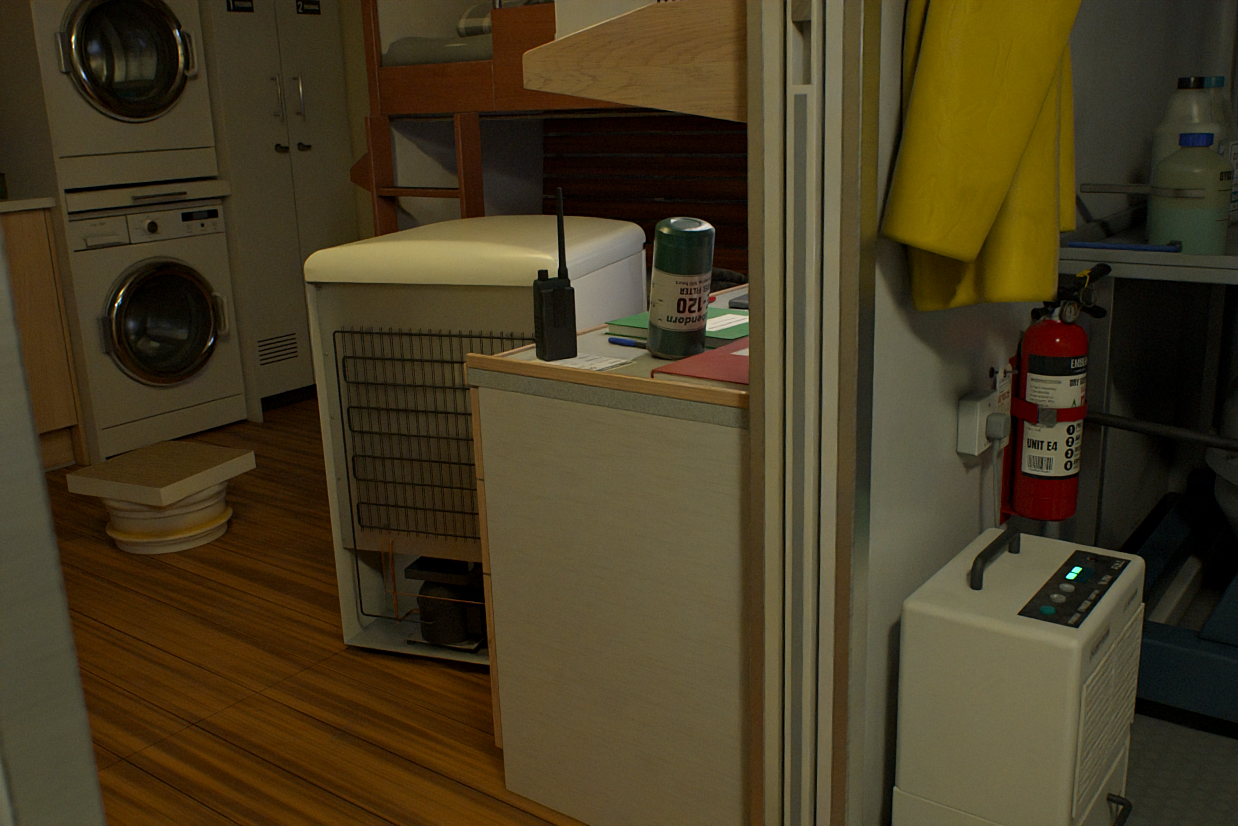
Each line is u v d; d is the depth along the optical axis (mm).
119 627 2705
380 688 2381
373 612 2629
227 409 4362
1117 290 1975
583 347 1948
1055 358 1824
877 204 1421
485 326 2239
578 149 3932
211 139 4154
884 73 1389
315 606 2783
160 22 3912
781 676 1560
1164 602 2478
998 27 1320
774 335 1434
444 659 2496
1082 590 1538
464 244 2214
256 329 4439
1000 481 1944
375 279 2255
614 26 1519
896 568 1625
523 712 1941
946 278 1484
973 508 1852
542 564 1832
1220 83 2242
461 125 3130
